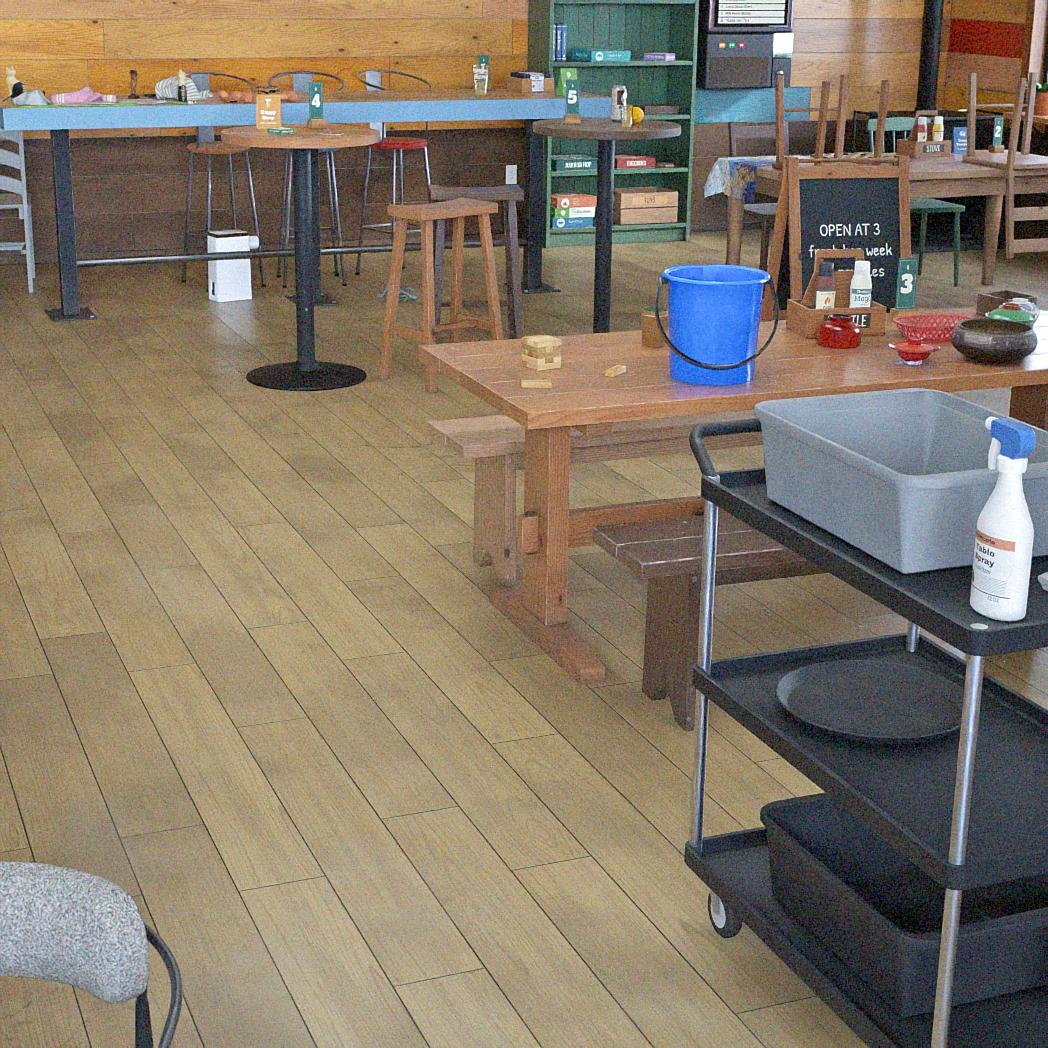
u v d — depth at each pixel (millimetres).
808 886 3202
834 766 3045
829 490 3007
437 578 5436
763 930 3223
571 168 11320
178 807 3977
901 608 2706
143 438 6912
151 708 4487
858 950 3074
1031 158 9538
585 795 4062
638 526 4469
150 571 5459
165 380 7827
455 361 4832
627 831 3899
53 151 8866
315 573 5463
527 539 4843
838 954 3152
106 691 4584
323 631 5005
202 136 9925
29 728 4363
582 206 11417
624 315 9352
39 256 10579
